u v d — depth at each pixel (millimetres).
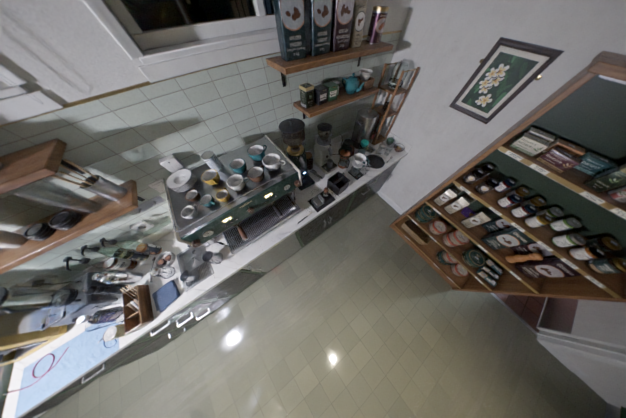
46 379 664
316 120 1219
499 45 744
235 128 867
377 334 1478
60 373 678
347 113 1385
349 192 1293
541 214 872
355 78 963
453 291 1669
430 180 1537
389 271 1799
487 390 1233
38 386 650
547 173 676
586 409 1140
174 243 1055
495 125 931
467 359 1352
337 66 966
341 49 770
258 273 1475
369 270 1808
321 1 570
